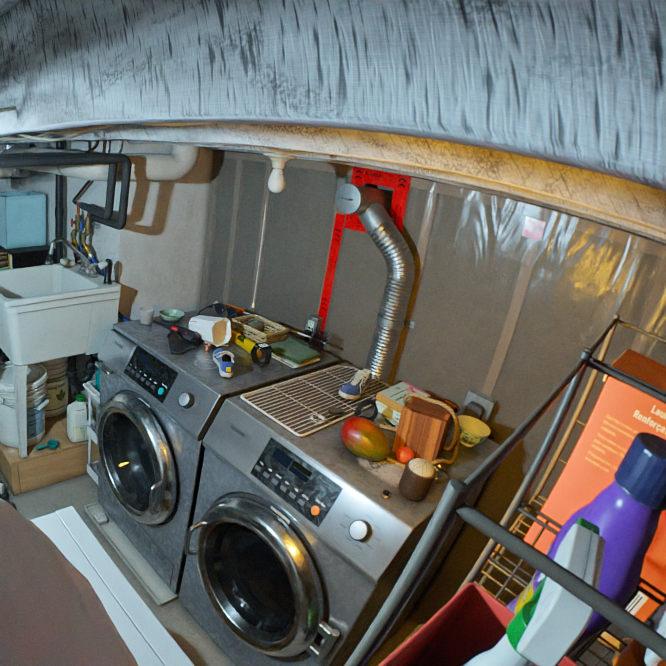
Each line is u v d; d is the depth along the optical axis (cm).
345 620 108.6
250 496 136.5
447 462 112.6
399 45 20.8
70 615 13.6
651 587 25.0
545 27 13.9
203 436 152.1
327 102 26.2
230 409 143.4
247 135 87.9
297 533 121.5
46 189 287.9
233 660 158.8
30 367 250.2
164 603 186.8
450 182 126.2
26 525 17.9
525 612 19.8
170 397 163.9
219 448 142.8
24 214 285.1
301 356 169.1
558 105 14.8
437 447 111.2
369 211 148.8
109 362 194.7
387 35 21.1
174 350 174.0
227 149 211.5
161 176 200.7
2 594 10.7
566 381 24.5
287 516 123.9
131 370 182.2
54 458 249.3
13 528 15.1
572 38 13.0
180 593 184.4
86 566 37.9
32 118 68.0
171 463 166.9
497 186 81.6
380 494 105.2
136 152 208.2
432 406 116.4
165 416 167.9
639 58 10.9
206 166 230.3
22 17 64.0
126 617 33.4
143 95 43.1
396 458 118.5
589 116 13.8
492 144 19.1
